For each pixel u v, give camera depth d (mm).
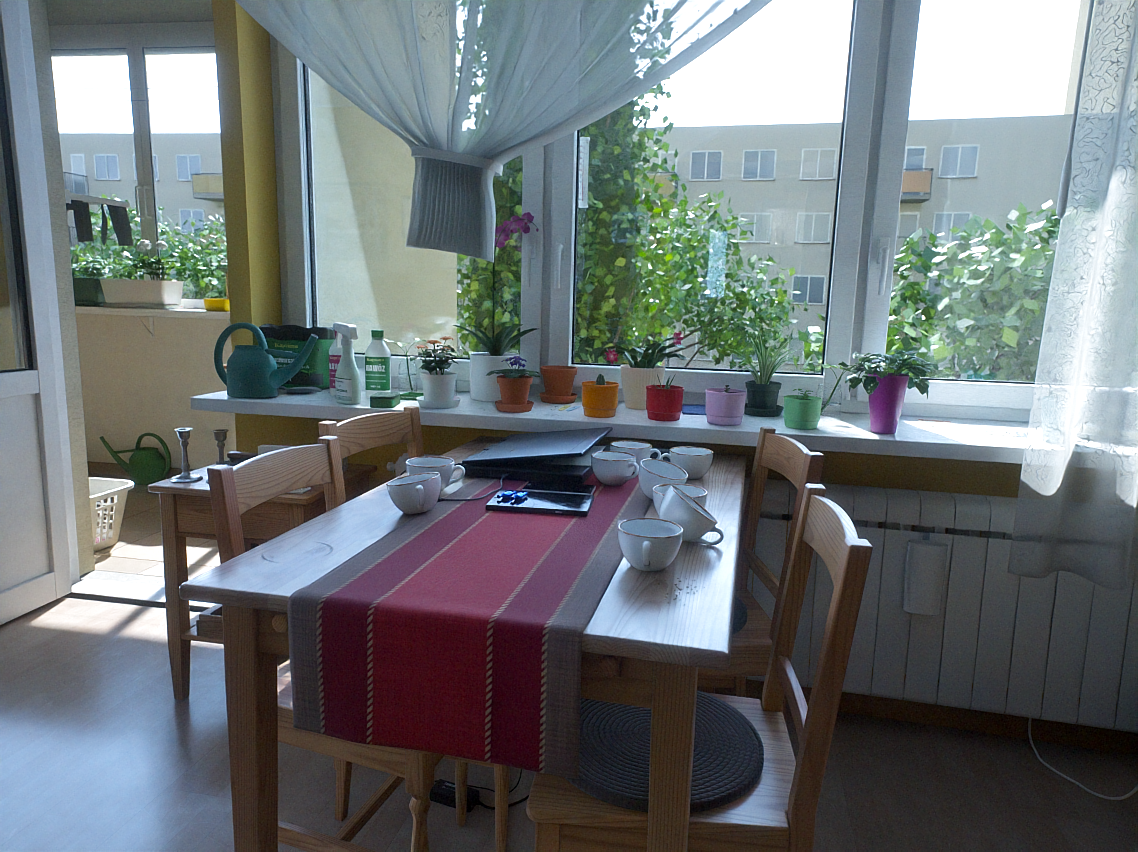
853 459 2113
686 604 1031
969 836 1725
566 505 1447
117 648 2490
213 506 1309
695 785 1108
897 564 2014
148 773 1869
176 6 3941
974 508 1961
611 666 946
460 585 1074
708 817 1063
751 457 2170
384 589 1054
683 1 1754
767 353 2110
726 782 1117
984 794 1871
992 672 2006
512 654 952
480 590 1058
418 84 1888
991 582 1972
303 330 2381
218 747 1973
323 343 2407
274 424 2476
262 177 2452
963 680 2024
